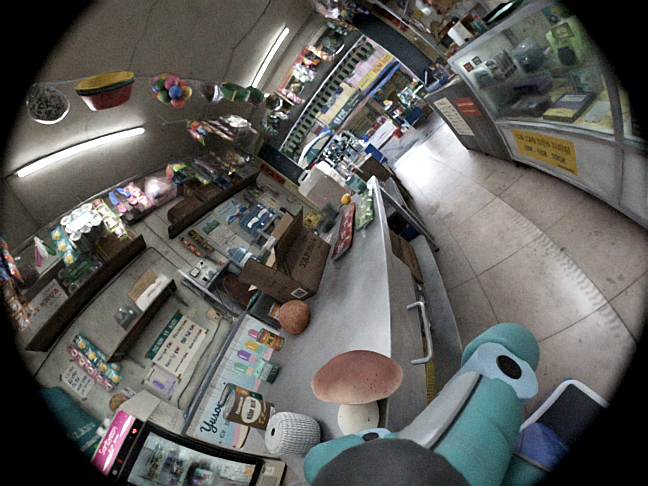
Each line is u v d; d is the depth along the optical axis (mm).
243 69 1520
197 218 1925
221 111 1852
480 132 844
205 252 1781
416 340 262
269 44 1432
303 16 1283
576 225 288
